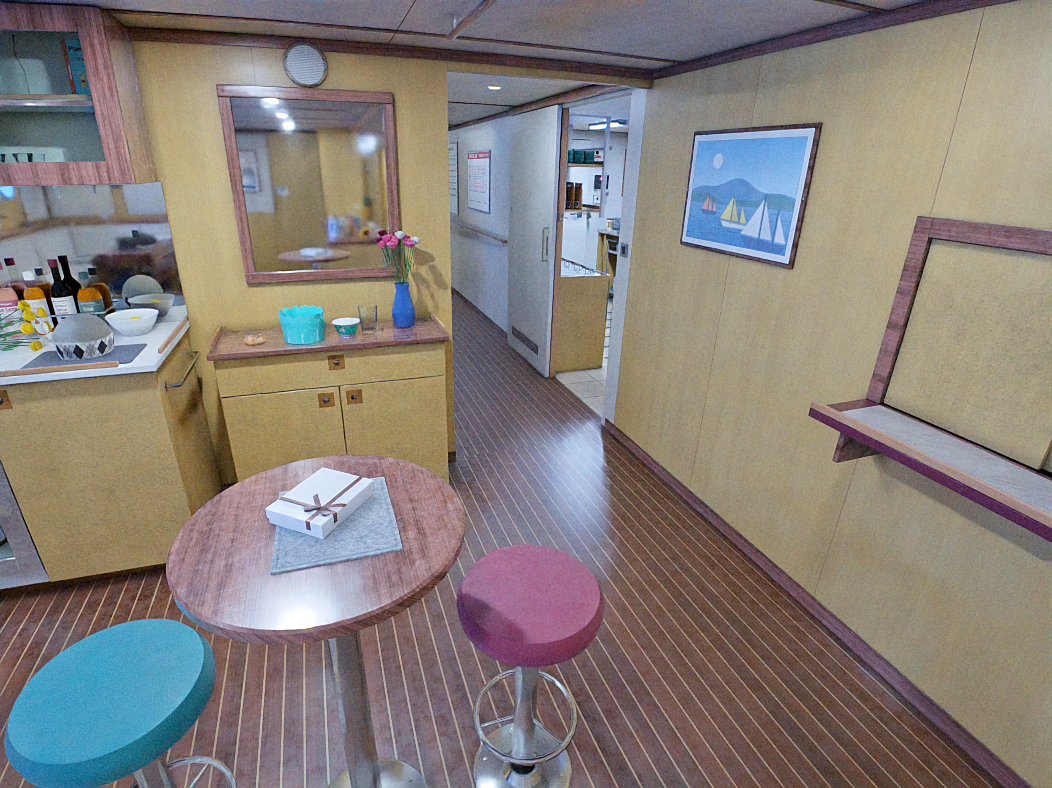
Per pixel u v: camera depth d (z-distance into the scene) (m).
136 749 0.858
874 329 1.688
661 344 2.823
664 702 1.687
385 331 2.447
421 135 2.369
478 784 1.435
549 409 3.776
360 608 0.790
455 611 2.027
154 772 1.038
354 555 0.893
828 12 1.568
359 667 1.110
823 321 1.867
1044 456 1.293
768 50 1.935
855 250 1.719
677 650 1.878
